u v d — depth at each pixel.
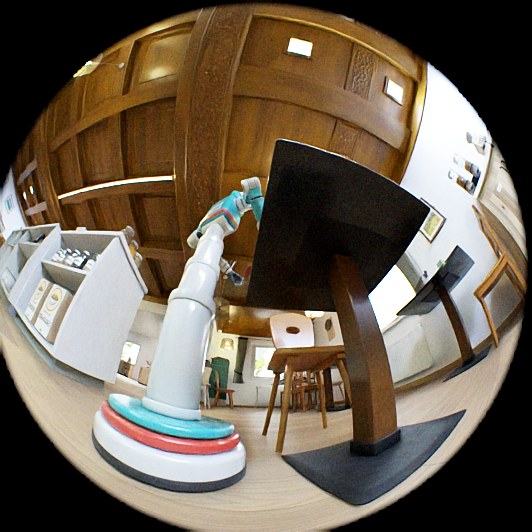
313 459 0.236
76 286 0.774
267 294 0.849
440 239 1.114
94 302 0.696
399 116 1.081
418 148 1.137
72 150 1.175
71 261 0.731
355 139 1.584
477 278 0.579
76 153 1.274
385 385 0.290
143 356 6.812
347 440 0.328
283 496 0.089
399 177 1.671
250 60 0.867
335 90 1.041
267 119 1.561
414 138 1.109
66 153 1.226
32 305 0.374
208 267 0.587
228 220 0.816
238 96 1.285
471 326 0.567
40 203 1.587
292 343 1.037
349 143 1.643
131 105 1.086
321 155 0.382
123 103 0.998
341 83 0.994
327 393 1.917
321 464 0.194
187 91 1.118
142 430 0.144
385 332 1.906
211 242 0.684
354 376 0.369
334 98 1.135
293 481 0.144
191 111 1.309
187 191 2.150
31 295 0.434
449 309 0.694
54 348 0.311
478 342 0.415
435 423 0.114
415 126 0.984
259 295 0.857
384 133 1.315
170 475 0.089
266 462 0.267
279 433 0.413
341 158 0.379
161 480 0.071
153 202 2.617
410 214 0.468
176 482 0.080
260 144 1.830
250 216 2.668
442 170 0.866
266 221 0.556
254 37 0.524
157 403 0.252
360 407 0.292
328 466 0.174
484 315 0.423
